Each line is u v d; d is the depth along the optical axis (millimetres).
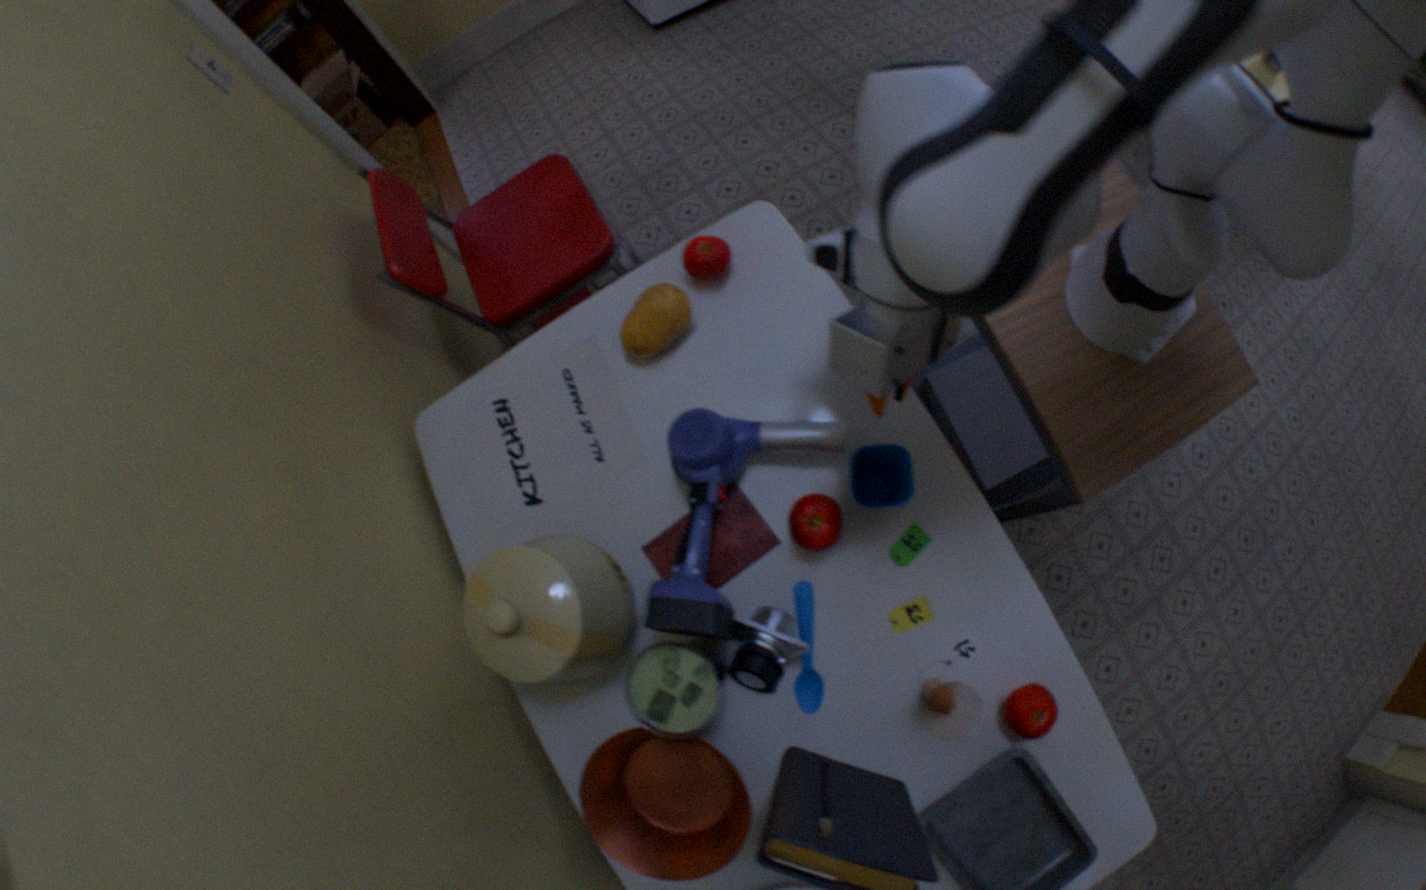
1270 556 1107
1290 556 1087
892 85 307
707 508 576
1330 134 205
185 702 252
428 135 2103
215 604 329
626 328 670
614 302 750
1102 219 662
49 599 176
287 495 482
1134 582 1200
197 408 399
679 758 584
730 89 1828
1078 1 158
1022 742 519
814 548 578
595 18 2107
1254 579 1106
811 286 703
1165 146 367
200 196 491
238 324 506
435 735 495
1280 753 932
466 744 529
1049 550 1272
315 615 438
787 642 538
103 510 252
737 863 540
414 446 792
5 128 169
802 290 704
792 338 690
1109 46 158
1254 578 1107
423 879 349
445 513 720
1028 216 219
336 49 2397
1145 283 492
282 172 719
